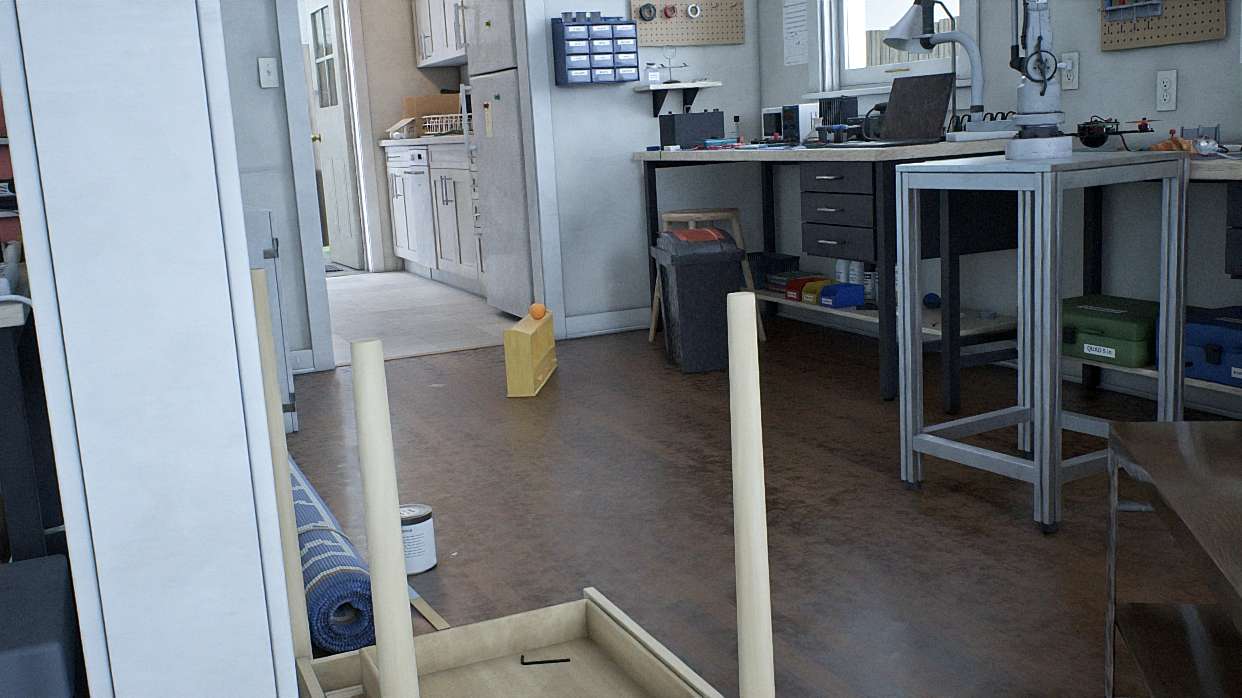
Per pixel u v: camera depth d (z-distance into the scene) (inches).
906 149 147.37
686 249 174.14
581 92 207.98
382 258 338.05
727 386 167.09
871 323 197.49
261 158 188.71
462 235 275.23
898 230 113.09
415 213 309.13
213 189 36.33
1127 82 144.26
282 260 192.15
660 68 213.15
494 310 252.24
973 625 85.64
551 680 70.61
